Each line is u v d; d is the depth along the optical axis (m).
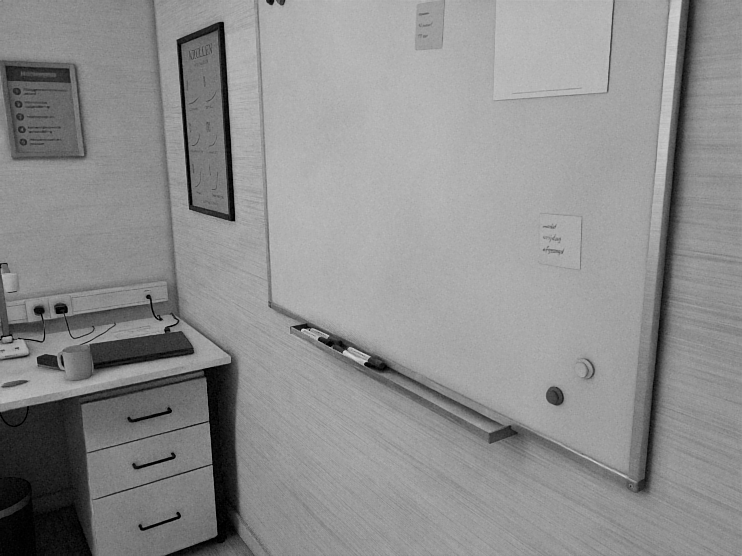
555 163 0.919
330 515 1.731
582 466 0.971
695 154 0.762
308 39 1.462
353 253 1.420
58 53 2.288
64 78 2.307
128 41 2.410
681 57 0.750
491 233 1.047
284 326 1.821
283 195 1.678
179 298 2.672
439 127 1.121
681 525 0.843
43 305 2.366
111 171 2.459
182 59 2.229
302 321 1.671
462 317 1.136
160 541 2.184
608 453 0.908
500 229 1.029
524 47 0.936
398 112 1.214
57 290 2.427
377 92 1.263
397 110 1.216
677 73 0.751
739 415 0.759
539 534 1.068
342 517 1.672
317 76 1.450
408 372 1.292
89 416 1.976
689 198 0.776
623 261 0.846
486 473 1.162
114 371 2.011
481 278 1.081
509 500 1.120
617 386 0.880
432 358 1.227
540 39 0.910
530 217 0.972
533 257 0.977
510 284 1.026
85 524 2.275
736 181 0.727
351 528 1.638
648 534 0.888
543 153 0.935
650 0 0.767
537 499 1.061
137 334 2.381
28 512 2.134
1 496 2.236
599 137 0.852
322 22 1.401
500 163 1.009
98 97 2.387
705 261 0.769
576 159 0.887
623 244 0.843
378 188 1.304
